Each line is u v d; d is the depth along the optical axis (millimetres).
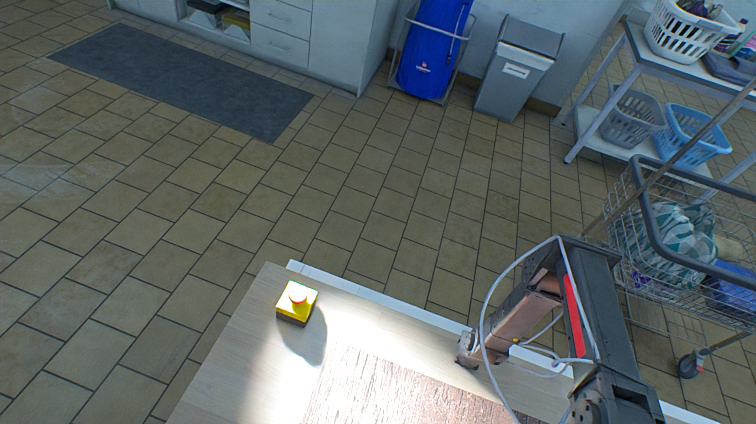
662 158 2605
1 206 1666
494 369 873
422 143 2546
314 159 2243
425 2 2456
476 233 2117
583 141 2563
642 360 1803
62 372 1316
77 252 1600
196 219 1819
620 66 4098
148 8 2720
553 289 584
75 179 1829
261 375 768
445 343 891
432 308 1761
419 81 2740
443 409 792
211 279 1640
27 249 1567
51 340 1372
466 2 2382
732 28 1952
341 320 877
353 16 2327
